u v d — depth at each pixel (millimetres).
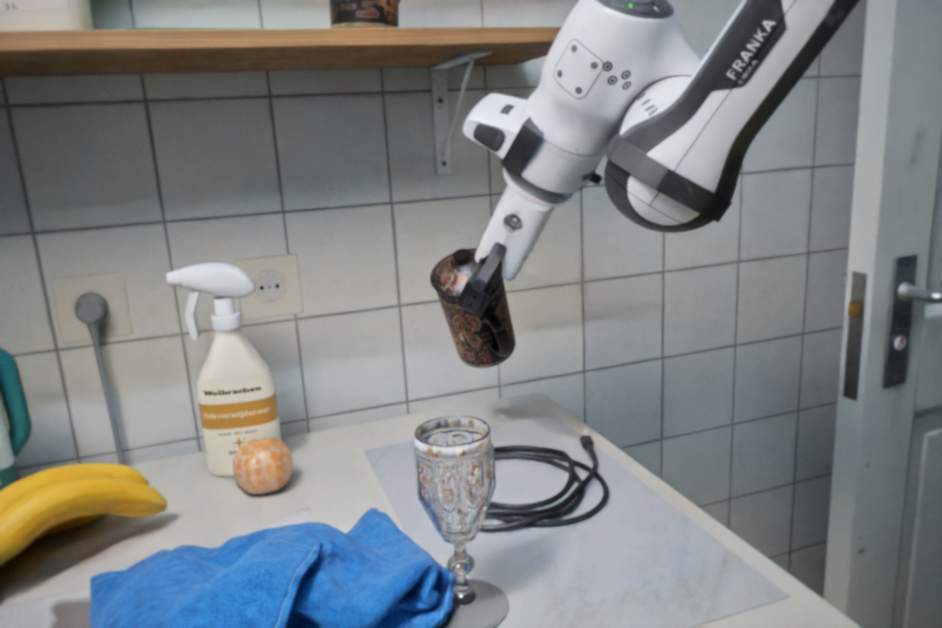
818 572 1470
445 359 1098
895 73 892
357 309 1036
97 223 903
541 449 887
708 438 1300
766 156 1212
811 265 1294
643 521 724
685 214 556
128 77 880
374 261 1029
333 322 1028
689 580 627
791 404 1349
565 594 617
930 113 932
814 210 1270
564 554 675
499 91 1037
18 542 639
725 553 663
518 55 915
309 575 556
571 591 621
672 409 1260
